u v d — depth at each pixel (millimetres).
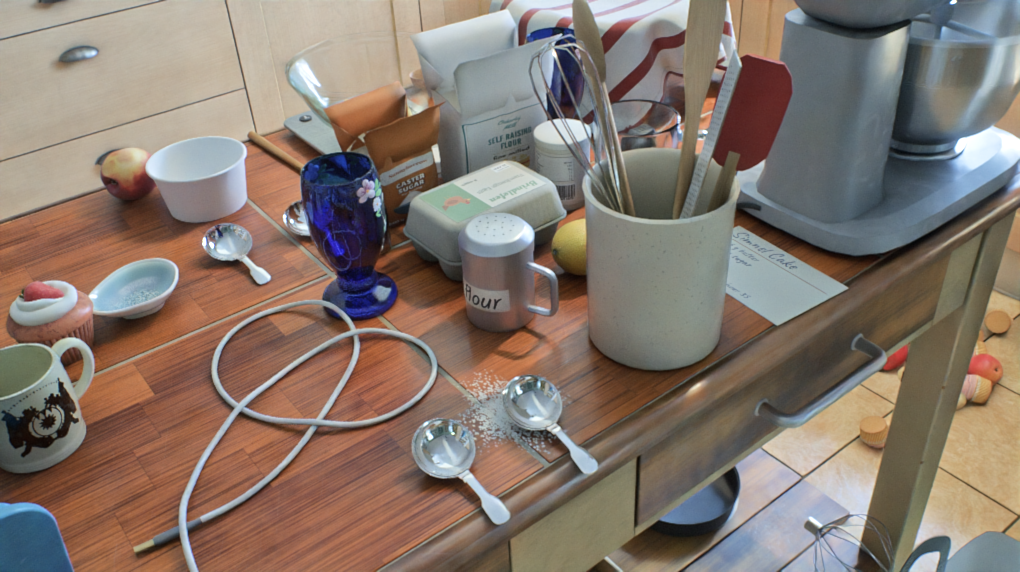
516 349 854
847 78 866
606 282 786
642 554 1509
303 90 2732
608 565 1444
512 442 755
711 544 1518
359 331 873
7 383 779
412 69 2929
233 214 1088
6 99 2241
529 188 960
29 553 545
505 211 933
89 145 2410
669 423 778
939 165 1027
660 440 788
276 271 983
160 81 2452
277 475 738
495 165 1006
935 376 1246
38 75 2262
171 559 674
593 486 804
